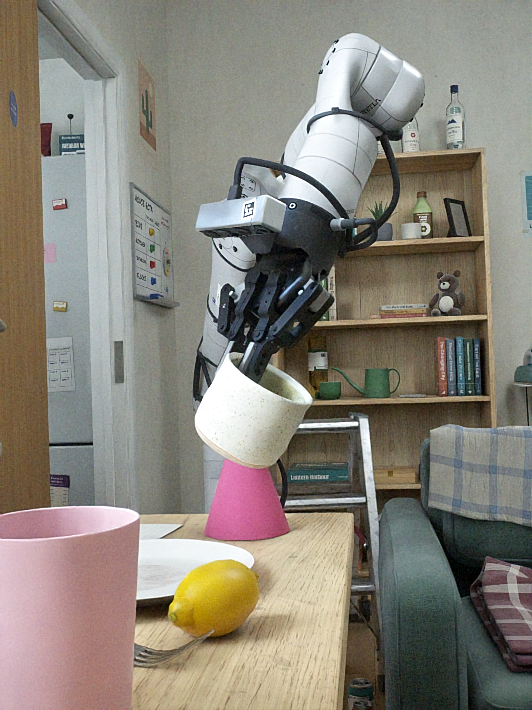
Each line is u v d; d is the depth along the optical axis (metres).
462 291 3.472
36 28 2.021
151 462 3.178
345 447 3.524
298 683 0.442
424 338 3.489
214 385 0.647
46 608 0.304
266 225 0.642
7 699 0.308
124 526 0.324
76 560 0.307
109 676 0.319
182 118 3.676
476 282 3.442
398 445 3.495
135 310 3.033
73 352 3.054
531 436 1.678
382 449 3.504
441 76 3.528
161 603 0.601
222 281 1.103
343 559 0.723
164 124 3.594
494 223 3.487
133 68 3.125
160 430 3.334
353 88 0.754
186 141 3.671
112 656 0.320
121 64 2.905
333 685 0.438
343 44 0.751
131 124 3.069
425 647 1.185
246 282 0.731
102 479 2.867
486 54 3.505
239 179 0.690
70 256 3.063
